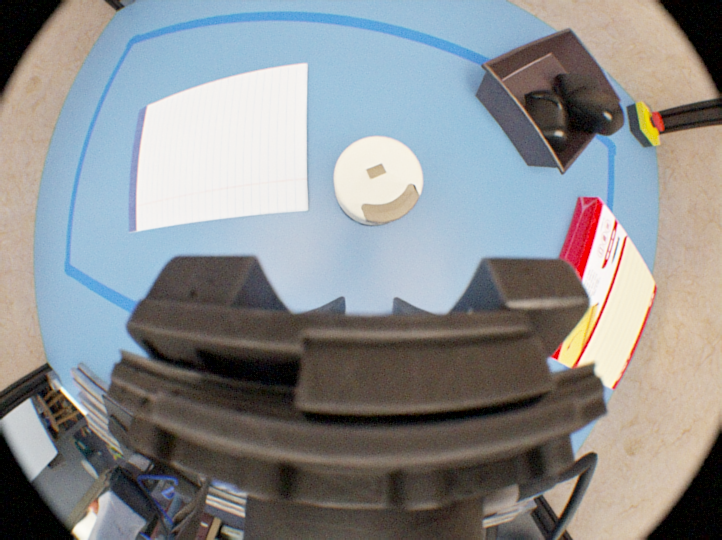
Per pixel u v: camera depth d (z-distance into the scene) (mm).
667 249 268
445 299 290
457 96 263
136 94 238
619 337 269
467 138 270
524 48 191
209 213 262
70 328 274
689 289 191
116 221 261
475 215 281
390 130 266
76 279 265
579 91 192
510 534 781
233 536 1247
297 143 258
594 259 250
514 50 190
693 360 137
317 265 280
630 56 163
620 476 186
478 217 281
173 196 257
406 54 254
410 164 166
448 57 256
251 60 247
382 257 282
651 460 130
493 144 272
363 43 251
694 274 180
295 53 249
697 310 158
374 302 287
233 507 282
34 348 231
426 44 253
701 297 152
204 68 243
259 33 241
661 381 210
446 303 291
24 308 210
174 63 237
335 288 284
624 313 265
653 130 220
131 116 243
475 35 251
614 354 273
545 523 268
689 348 159
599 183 282
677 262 235
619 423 277
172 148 250
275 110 252
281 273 280
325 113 261
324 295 284
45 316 266
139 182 252
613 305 261
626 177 283
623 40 143
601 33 172
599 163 279
